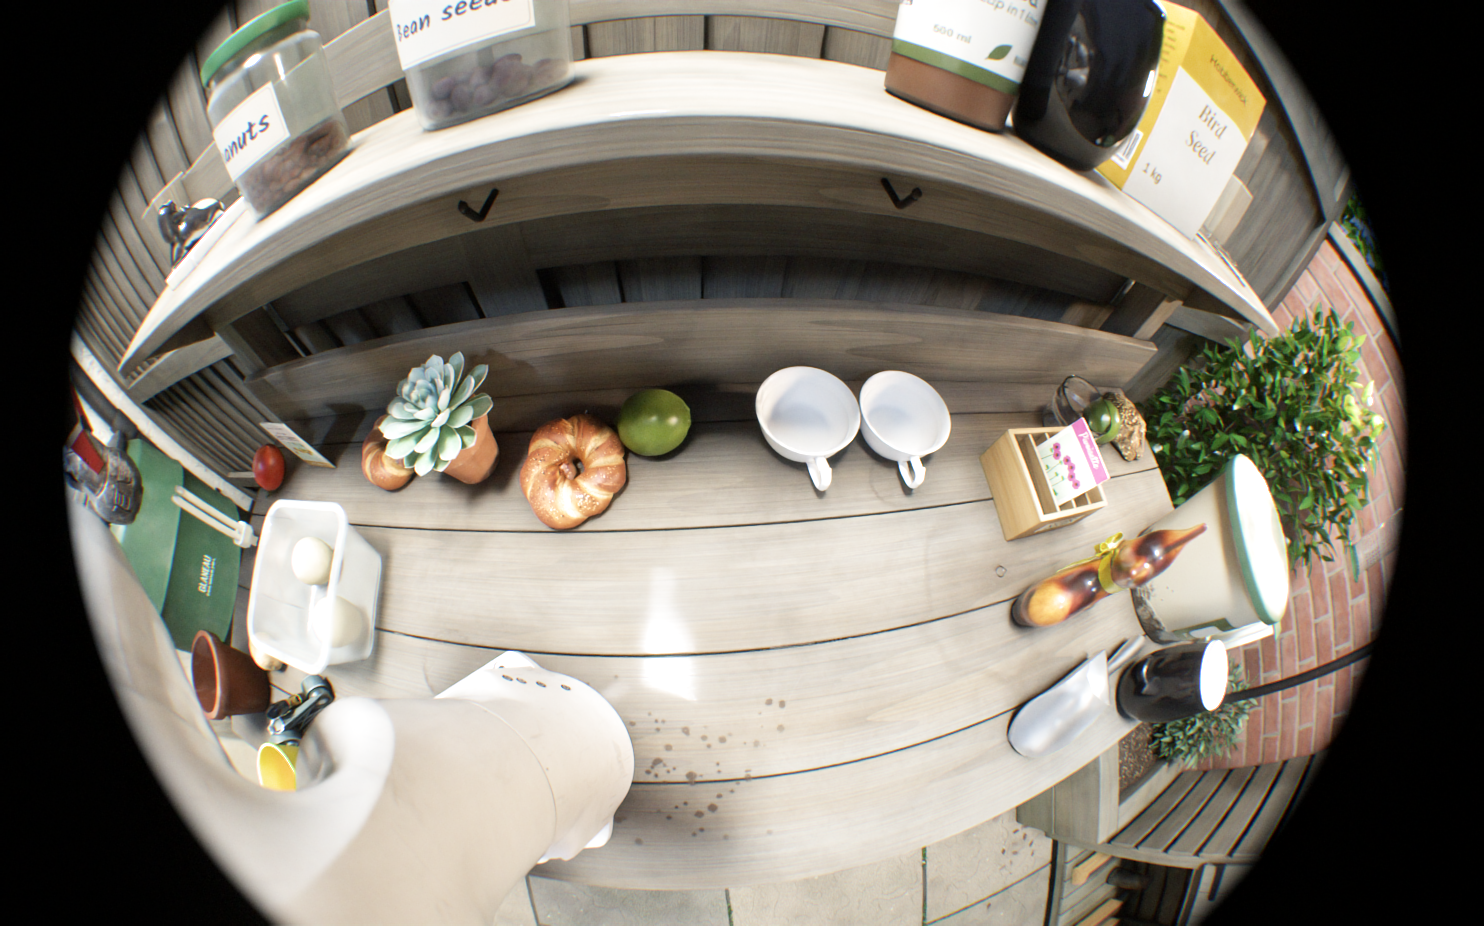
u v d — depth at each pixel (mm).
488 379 395
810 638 319
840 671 305
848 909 618
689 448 406
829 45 238
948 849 708
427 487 363
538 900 569
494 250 359
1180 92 78
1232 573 180
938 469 409
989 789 237
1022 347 418
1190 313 458
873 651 314
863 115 118
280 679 212
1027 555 361
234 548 484
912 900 613
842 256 421
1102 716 258
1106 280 425
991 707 282
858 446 418
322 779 52
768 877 204
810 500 385
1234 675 375
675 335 376
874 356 424
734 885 199
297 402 356
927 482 401
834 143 120
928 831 221
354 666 252
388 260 328
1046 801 643
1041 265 418
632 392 437
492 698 184
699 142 118
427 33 73
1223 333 494
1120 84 83
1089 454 315
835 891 661
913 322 380
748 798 246
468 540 340
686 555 352
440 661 277
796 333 387
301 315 340
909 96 144
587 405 426
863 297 516
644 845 216
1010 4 77
